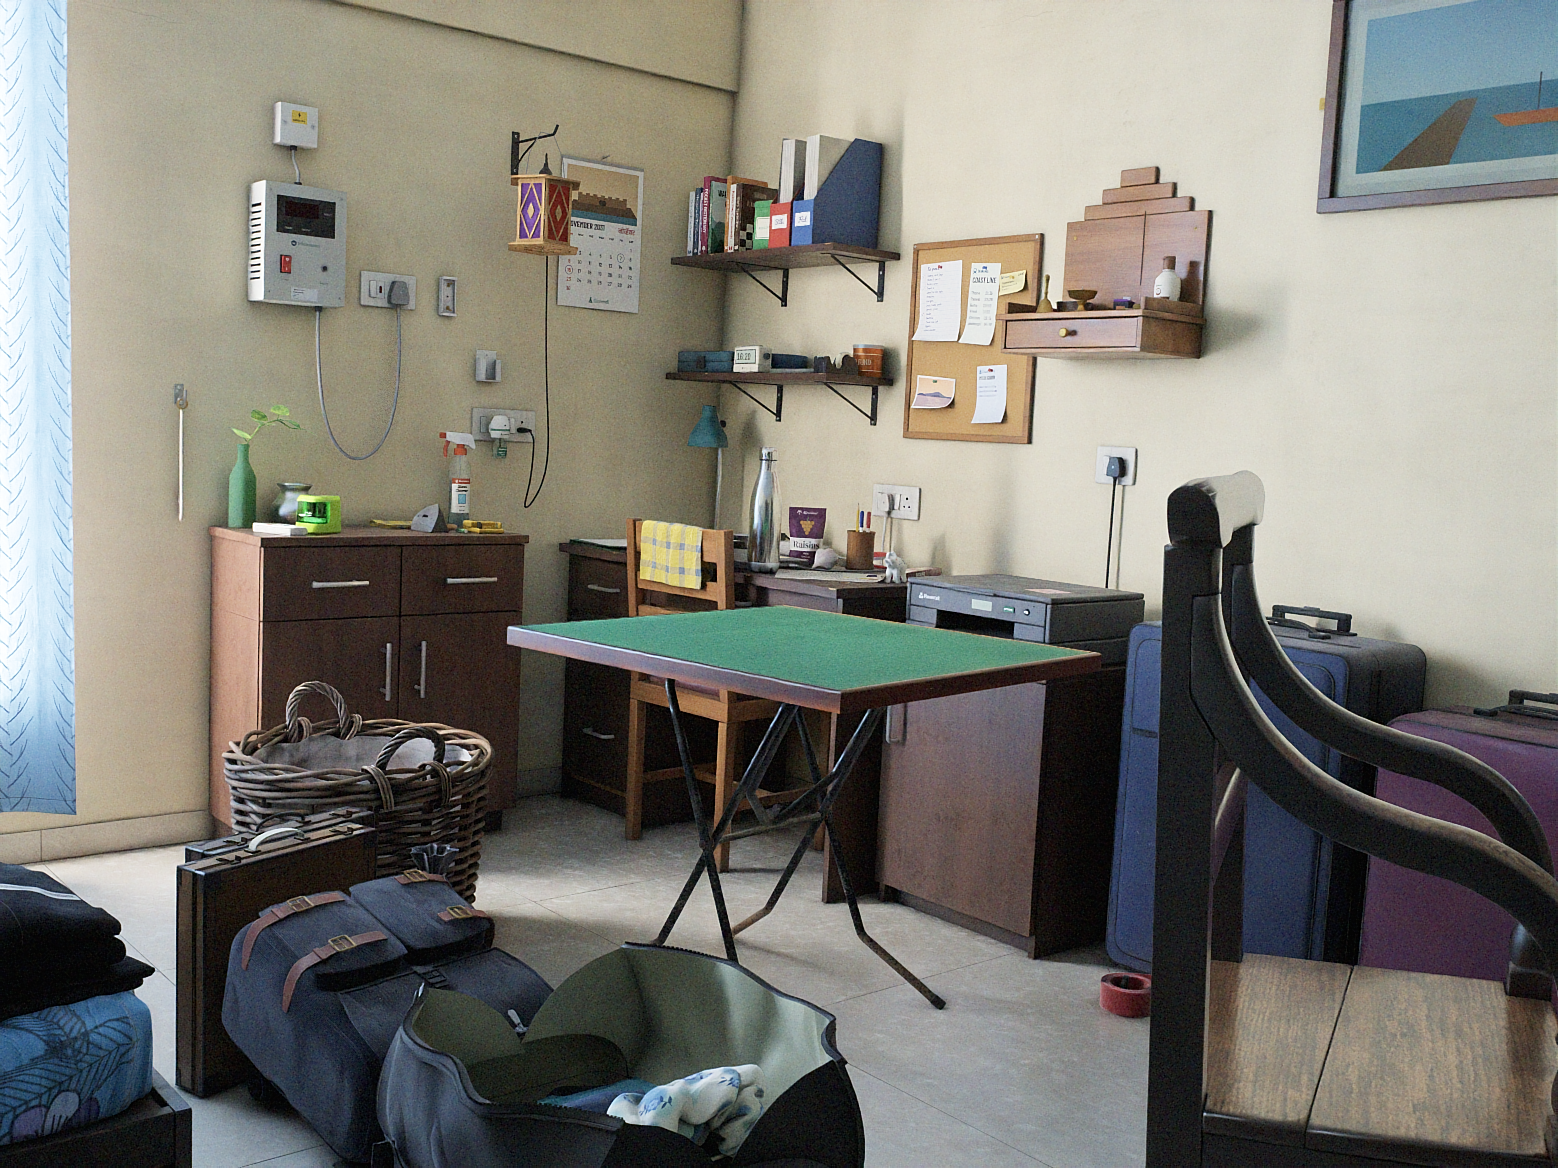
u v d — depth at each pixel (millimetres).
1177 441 3443
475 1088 2113
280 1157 2215
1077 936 3323
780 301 4492
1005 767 3251
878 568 4030
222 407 3730
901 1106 2492
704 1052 2170
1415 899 2706
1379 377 3067
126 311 3559
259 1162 2199
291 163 3774
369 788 2857
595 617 4272
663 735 4145
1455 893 2651
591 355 4405
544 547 4374
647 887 3610
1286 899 2858
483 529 3895
